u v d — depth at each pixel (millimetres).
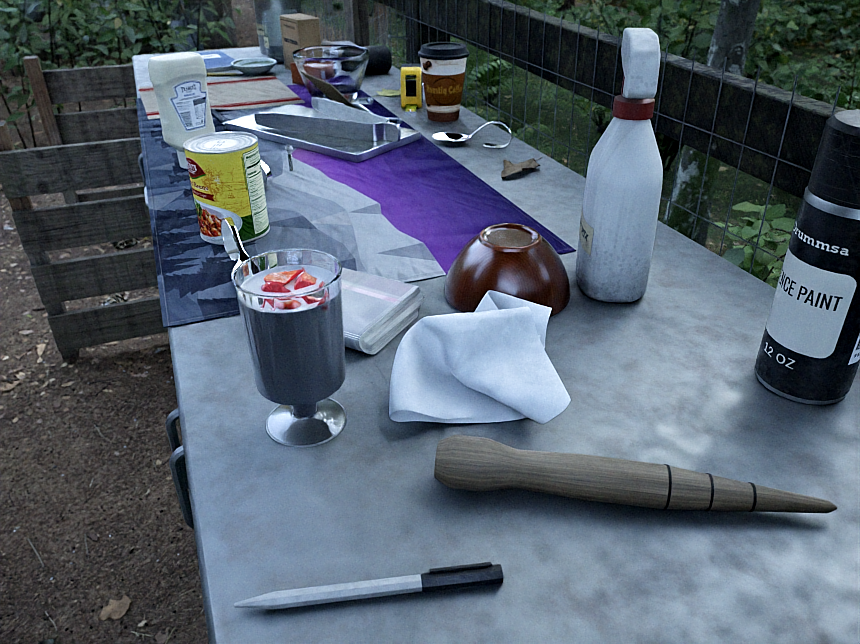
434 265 710
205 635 1312
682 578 383
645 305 641
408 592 372
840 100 3036
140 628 1325
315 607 368
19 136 4394
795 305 488
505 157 1013
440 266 708
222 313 629
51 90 2629
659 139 3429
